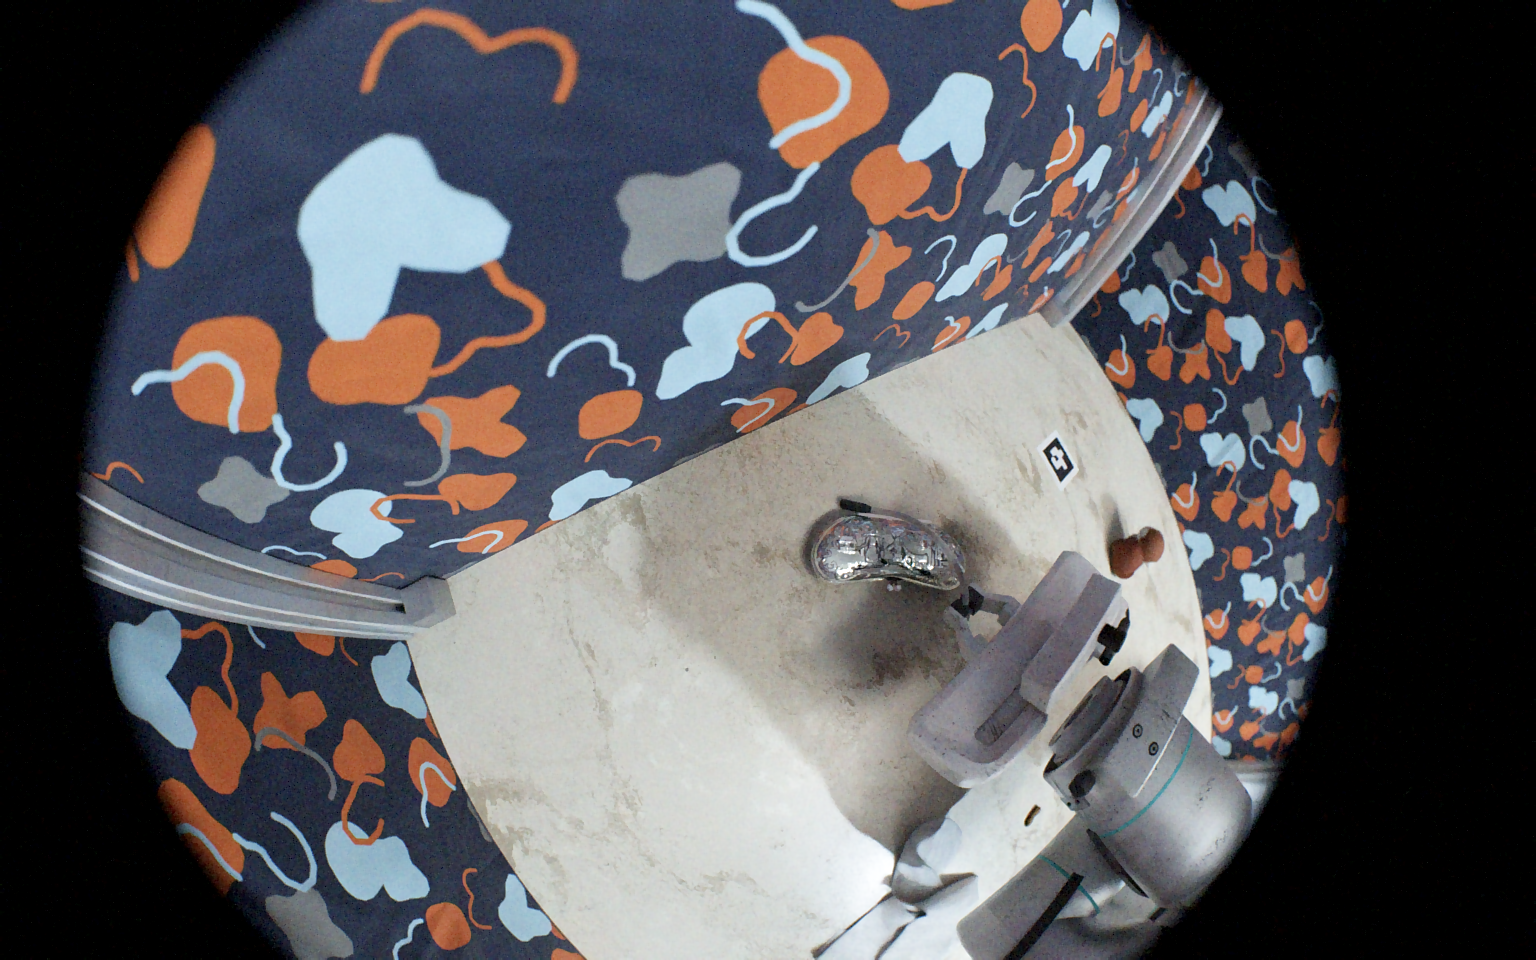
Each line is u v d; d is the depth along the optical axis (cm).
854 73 8.9
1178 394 29.2
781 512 35.6
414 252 9.1
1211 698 22.3
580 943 20.3
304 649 17.0
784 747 29.0
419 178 7.0
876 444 37.9
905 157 13.8
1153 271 25.3
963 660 30.9
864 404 39.3
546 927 19.8
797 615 32.8
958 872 22.6
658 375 23.3
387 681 25.1
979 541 34.6
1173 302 24.1
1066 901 7.8
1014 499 36.1
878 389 40.0
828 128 11.5
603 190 11.1
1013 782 25.9
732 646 31.9
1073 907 7.0
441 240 9.4
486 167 8.1
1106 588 15.1
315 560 18.4
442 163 7.1
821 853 25.2
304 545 16.5
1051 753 26.4
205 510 8.3
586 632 32.1
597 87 7.3
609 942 20.7
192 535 7.6
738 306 20.7
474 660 30.8
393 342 11.5
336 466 14.2
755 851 25.5
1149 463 38.1
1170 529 34.3
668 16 5.6
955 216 19.4
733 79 8.5
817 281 21.4
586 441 25.8
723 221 14.8
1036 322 45.4
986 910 12.5
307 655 17.0
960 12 5.1
